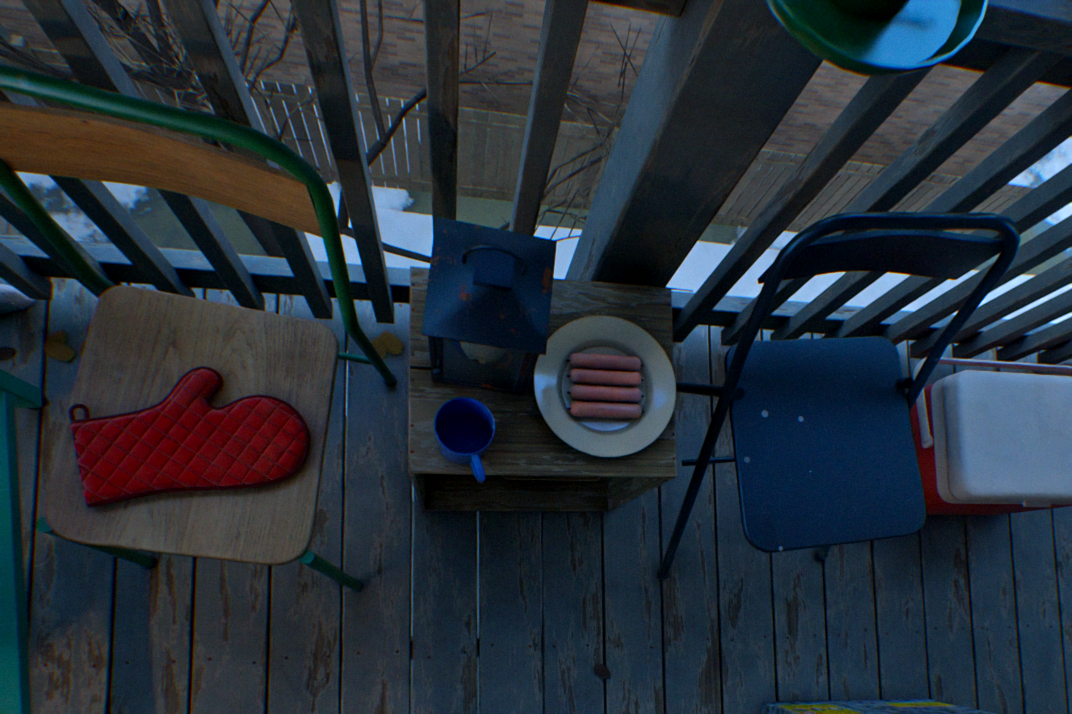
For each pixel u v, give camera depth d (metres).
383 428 1.540
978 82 0.864
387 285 1.337
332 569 1.198
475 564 1.558
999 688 1.844
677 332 1.591
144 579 1.402
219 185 0.828
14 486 1.260
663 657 1.649
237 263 1.258
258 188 0.813
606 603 1.619
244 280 1.301
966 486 1.465
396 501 1.532
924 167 0.986
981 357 1.935
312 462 1.070
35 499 1.376
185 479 1.002
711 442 1.297
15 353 1.388
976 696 1.832
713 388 1.306
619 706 1.602
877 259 1.103
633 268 1.204
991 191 1.049
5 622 1.224
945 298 1.489
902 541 1.819
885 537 1.292
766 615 1.709
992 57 0.833
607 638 1.611
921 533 1.836
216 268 1.237
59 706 1.347
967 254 1.095
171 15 0.703
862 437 1.301
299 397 1.075
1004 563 1.886
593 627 1.606
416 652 1.510
